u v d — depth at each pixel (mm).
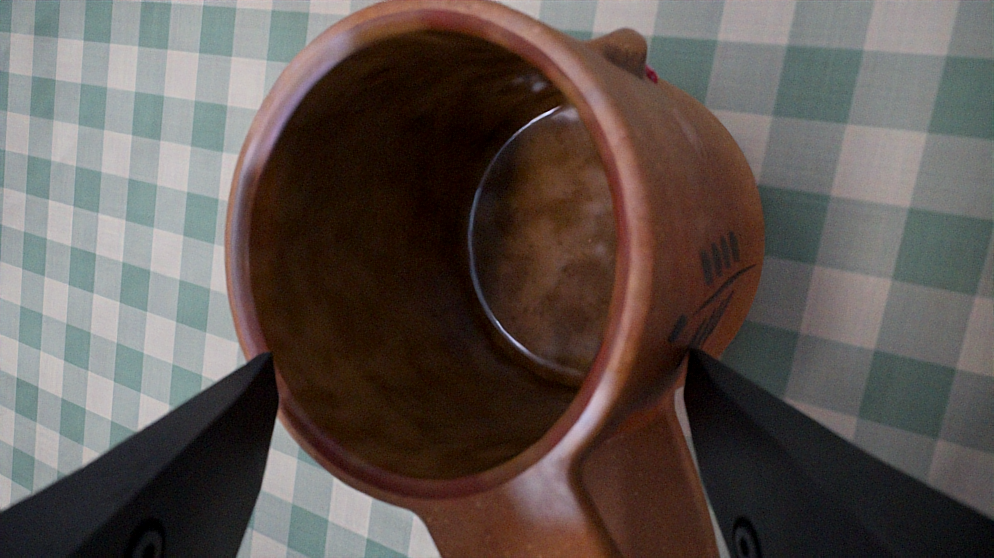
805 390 172
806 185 169
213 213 258
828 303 169
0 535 76
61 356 305
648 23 183
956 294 157
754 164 174
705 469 117
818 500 86
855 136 164
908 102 158
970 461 158
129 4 270
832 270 168
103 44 278
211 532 101
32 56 299
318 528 246
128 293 282
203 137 257
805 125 168
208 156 257
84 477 86
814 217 169
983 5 151
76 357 300
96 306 292
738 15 173
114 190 282
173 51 261
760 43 171
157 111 267
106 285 288
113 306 287
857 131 163
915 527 77
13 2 302
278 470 252
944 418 160
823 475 87
